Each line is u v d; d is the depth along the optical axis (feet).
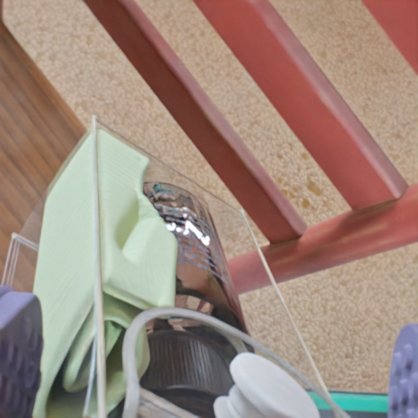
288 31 1.496
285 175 4.068
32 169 2.242
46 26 3.830
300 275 1.967
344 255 1.732
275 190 1.870
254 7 1.489
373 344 4.072
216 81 4.035
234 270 2.222
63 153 2.273
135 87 3.911
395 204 1.525
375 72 4.302
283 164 4.074
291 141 4.105
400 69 4.348
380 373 4.060
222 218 3.941
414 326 0.309
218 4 1.579
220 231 3.928
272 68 1.573
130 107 3.889
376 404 3.166
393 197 1.525
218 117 1.856
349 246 1.696
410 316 4.153
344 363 4.013
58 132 2.278
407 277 4.180
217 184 3.959
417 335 0.300
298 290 3.999
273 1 4.190
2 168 2.219
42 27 3.823
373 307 4.101
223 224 3.938
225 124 1.858
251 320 3.908
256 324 3.912
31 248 2.211
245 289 2.236
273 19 1.491
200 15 4.062
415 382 0.292
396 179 1.516
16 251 2.198
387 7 1.268
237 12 1.542
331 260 1.788
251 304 3.920
